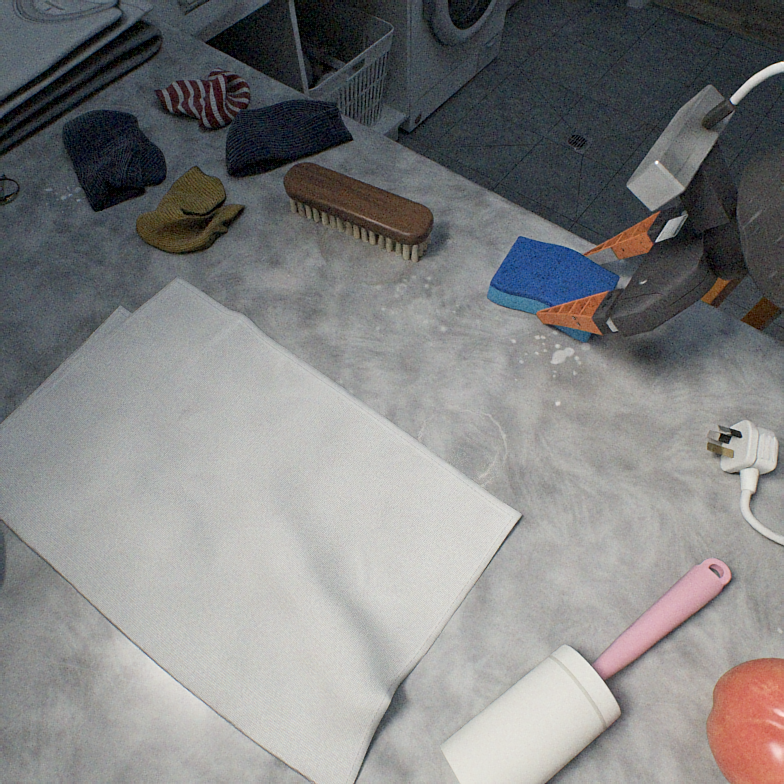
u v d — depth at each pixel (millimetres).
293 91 640
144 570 380
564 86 2057
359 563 383
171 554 380
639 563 382
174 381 440
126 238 535
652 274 368
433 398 446
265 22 1271
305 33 1766
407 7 1502
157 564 379
